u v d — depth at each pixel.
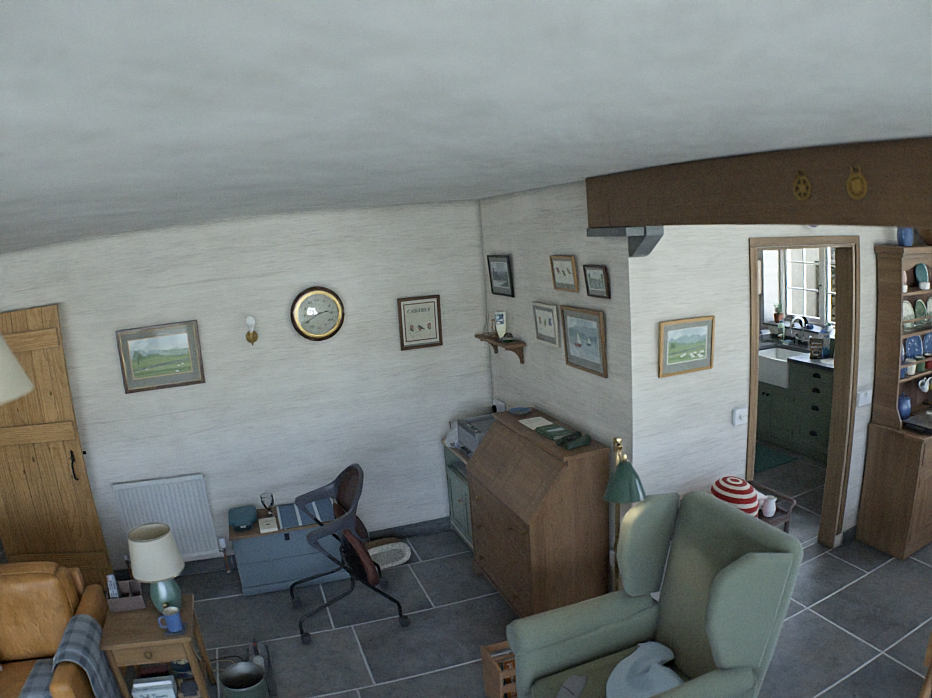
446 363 4.654
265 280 4.126
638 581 2.582
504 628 3.496
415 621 3.620
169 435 4.039
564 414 3.736
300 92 0.868
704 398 3.196
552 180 3.086
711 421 3.238
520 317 4.150
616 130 1.473
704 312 3.115
